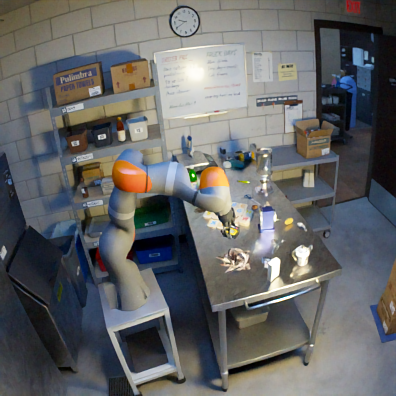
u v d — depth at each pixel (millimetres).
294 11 2632
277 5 2590
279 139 3178
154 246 3300
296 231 1875
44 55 2455
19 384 1219
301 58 2846
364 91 6258
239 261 1690
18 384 1209
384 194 3308
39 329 1812
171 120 2926
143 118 2604
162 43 2614
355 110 6230
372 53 6051
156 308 1669
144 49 2610
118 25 2478
